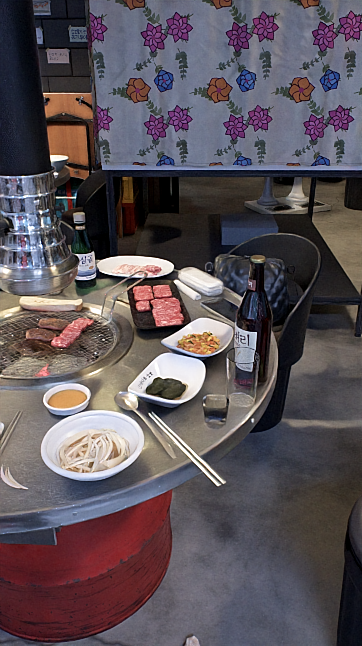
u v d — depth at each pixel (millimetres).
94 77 2270
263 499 1739
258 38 2116
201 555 1545
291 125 2257
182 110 2243
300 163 2327
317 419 2119
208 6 2061
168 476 859
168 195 5300
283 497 1746
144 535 1314
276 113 2248
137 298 1438
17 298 1482
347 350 2614
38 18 4033
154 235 3551
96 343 1348
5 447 917
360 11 2061
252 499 1739
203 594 1433
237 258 1870
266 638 1324
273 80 2181
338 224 4562
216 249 3288
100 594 1283
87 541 1192
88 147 3940
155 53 2141
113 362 1158
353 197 4938
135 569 1329
